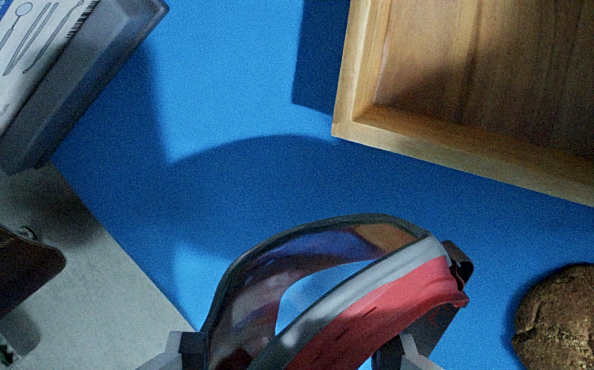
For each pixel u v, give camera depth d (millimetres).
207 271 438
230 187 409
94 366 519
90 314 498
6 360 559
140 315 477
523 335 362
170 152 417
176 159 417
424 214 368
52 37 362
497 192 348
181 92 399
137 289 469
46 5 330
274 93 377
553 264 349
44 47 366
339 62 356
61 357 532
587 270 336
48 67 390
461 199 357
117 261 467
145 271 459
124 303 479
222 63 382
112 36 358
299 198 393
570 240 341
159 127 414
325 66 360
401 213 373
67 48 372
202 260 437
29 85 393
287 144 384
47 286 507
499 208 351
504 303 368
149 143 421
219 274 435
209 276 439
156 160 423
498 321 372
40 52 368
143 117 416
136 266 462
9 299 406
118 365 507
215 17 374
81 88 390
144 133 420
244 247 420
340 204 384
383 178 370
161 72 400
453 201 359
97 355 512
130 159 431
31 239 472
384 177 369
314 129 375
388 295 235
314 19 353
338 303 228
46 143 429
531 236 349
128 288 472
